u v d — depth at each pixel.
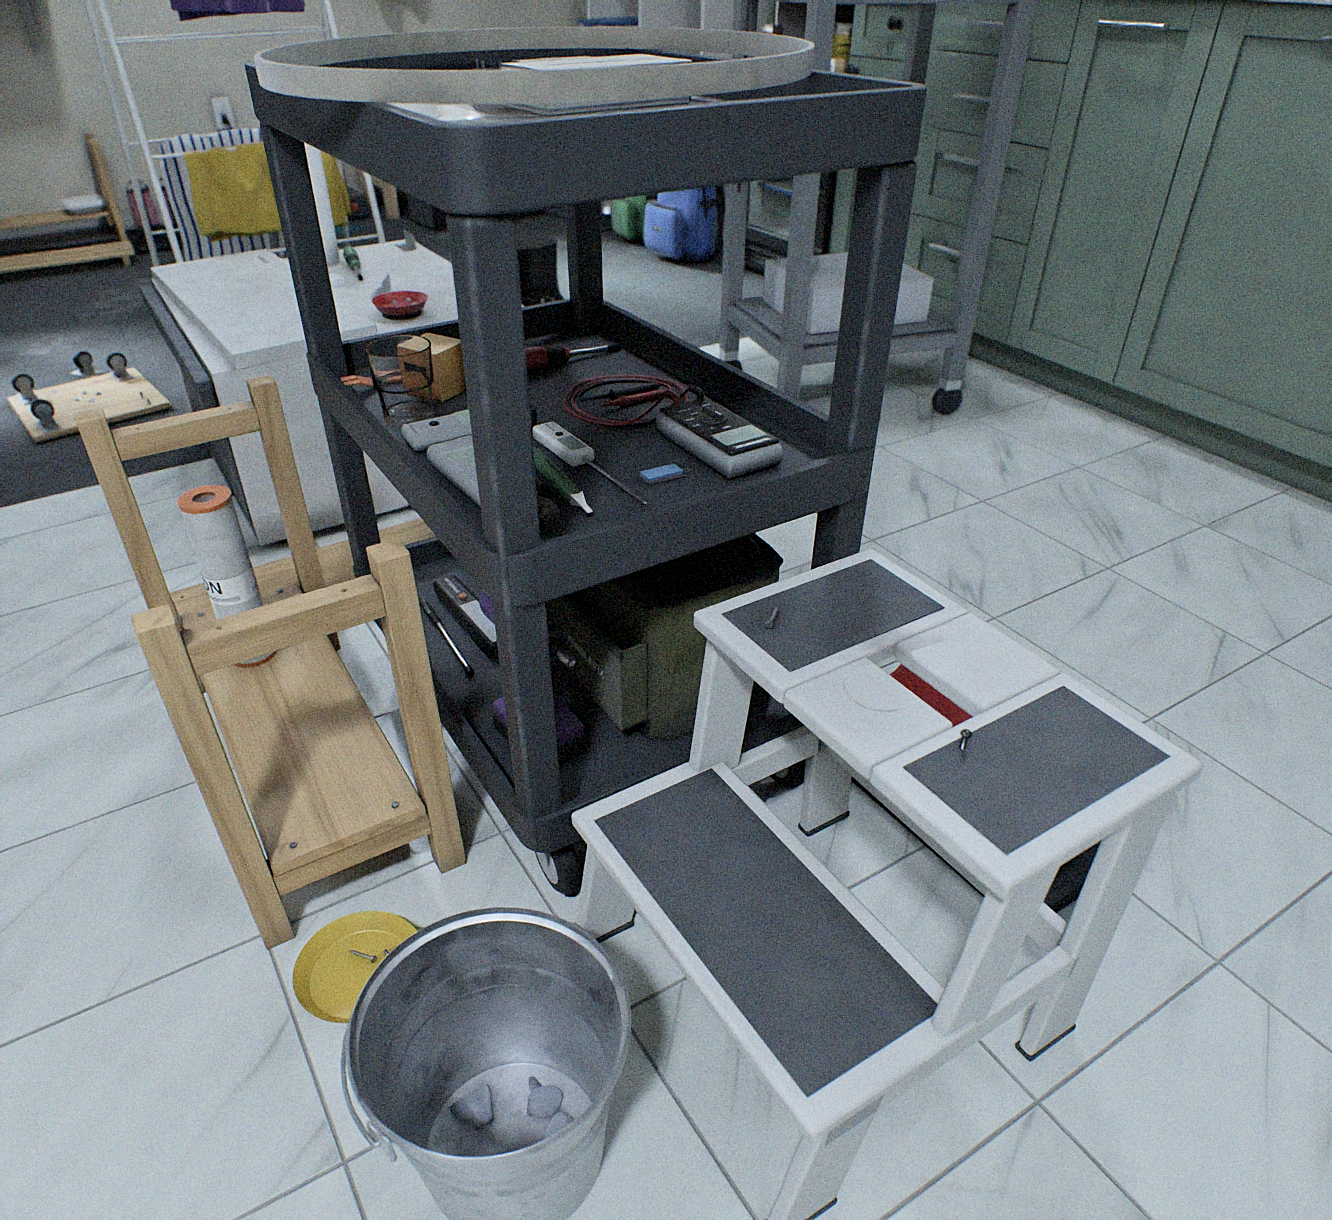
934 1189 0.861
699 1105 0.928
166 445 1.230
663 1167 0.879
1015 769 0.728
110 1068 0.957
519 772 0.973
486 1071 0.953
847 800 1.214
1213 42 1.768
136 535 1.268
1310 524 1.854
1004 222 2.288
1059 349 2.273
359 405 1.069
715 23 3.318
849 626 0.881
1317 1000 1.011
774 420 1.106
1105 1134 0.899
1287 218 1.762
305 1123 0.913
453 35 1.073
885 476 2.022
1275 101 1.714
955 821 0.687
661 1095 0.936
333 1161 0.884
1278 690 1.438
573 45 1.104
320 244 1.129
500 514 0.778
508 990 0.898
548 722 0.935
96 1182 0.866
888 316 0.890
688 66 0.709
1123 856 0.761
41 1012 1.008
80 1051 0.972
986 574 1.708
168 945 1.078
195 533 1.165
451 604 1.366
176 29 3.574
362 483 1.322
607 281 3.210
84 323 2.918
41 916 1.110
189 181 2.408
